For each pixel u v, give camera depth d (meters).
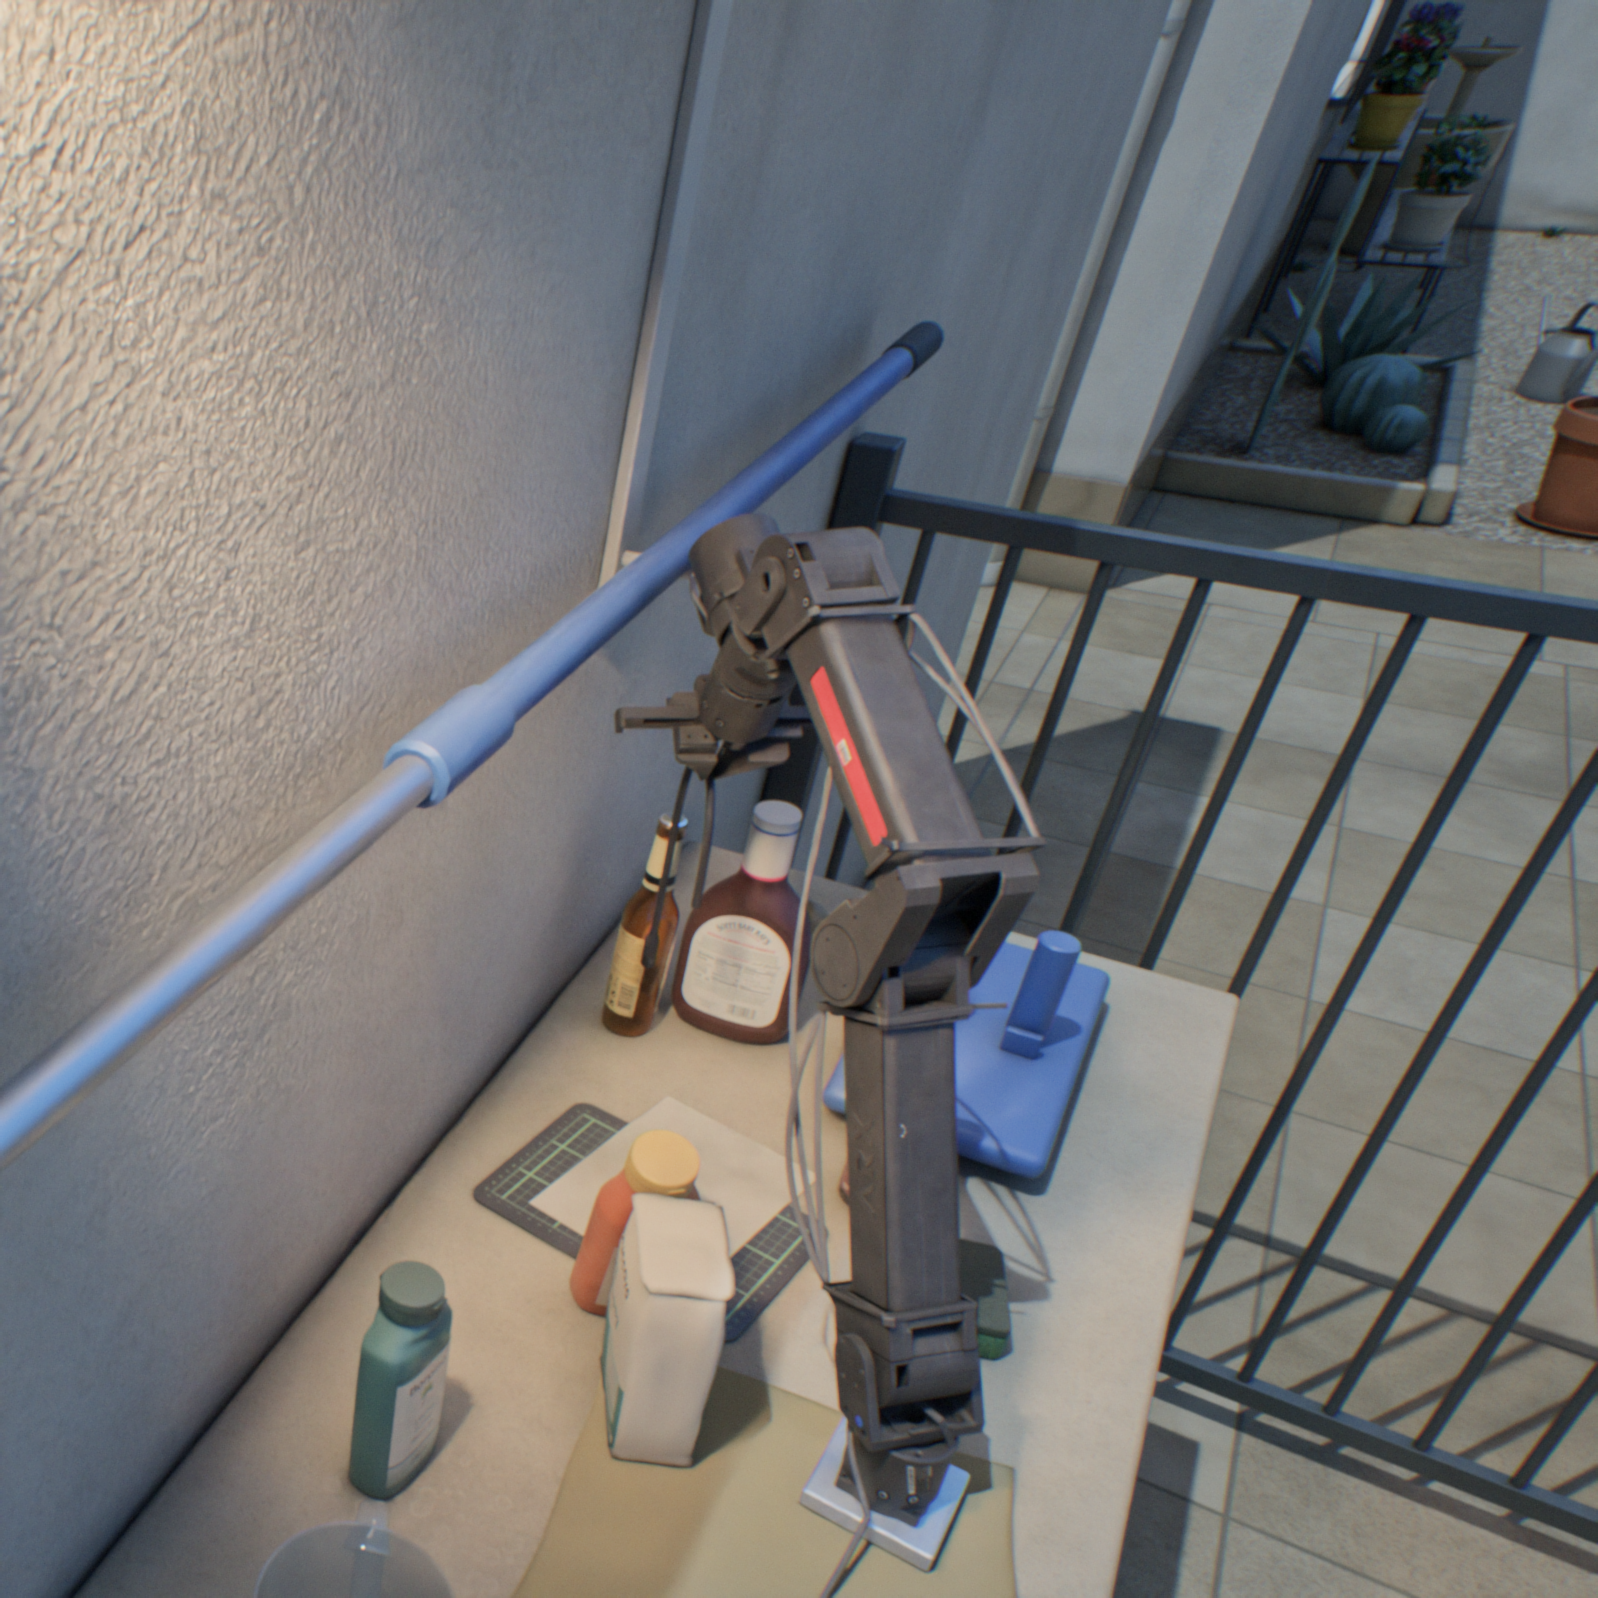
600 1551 1.086
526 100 0.929
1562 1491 2.264
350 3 0.748
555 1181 1.379
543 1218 1.341
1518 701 4.310
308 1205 1.211
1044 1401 1.205
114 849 0.807
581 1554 1.083
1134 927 3.386
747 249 1.362
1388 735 4.140
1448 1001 1.903
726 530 1.140
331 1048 1.148
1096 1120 1.472
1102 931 3.371
